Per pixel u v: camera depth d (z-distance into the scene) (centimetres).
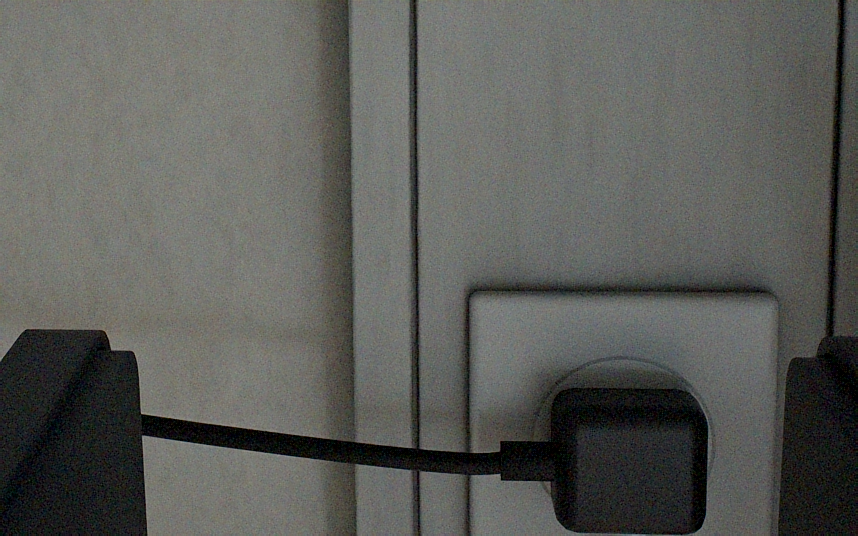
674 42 40.9
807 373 9.0
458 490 43.5
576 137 41.6
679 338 41.2
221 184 47.5
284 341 48.1
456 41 41.5
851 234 41.2
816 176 41.0
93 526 8.7
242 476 49.0
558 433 39.8
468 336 42.8
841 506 8.3
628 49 41.0
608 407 39.7
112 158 47.7
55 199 48.1
